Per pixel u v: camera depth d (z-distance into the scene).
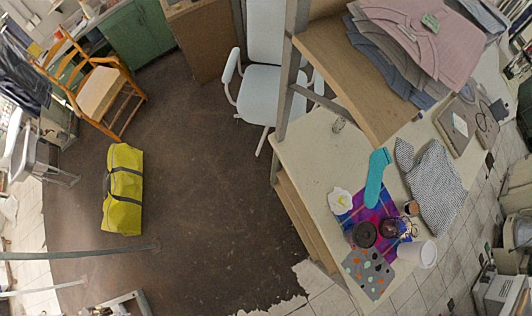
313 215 0.623
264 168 1.616
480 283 0.938
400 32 0.198
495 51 0.562
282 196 1.375
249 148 1.682
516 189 0.991
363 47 0.264
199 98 1.891
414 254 0.443
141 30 1.651
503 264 0.882
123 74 1.479
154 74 2.071
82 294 1.251
